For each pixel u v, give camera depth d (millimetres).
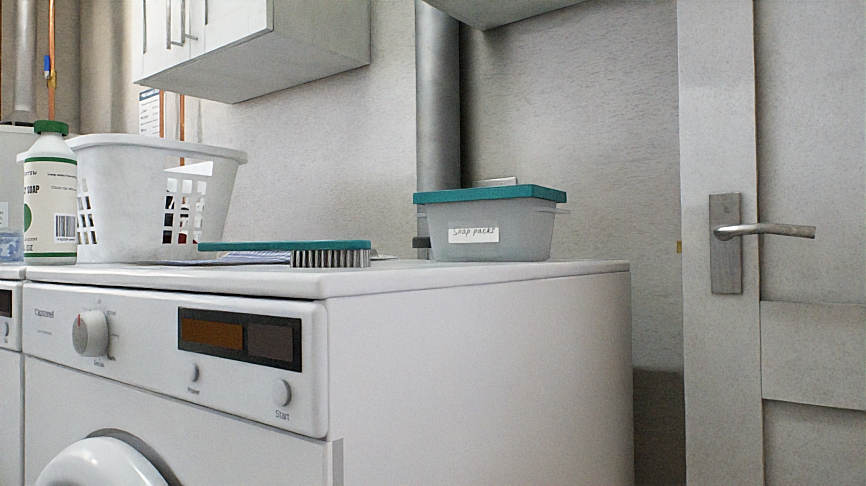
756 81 860
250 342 510
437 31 1296
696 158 895
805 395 808
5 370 943
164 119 2253
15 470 909
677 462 1062
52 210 958
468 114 1360
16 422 908
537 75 1248
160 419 625
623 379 962
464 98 1368
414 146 1462
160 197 1194
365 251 637
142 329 640
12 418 920
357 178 1589
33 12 2325
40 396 845
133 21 1708
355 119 1596
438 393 576
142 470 607
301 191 1737
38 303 838
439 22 1296
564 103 1208
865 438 778
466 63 1365
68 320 769
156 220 1195
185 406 593
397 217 1496
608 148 1149
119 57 2509
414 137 1463
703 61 890
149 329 630
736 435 858
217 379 546
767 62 851
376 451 506
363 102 1577
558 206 1215
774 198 844
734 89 864
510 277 688
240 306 524
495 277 662
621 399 954
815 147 815
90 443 670
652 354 1092
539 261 871
